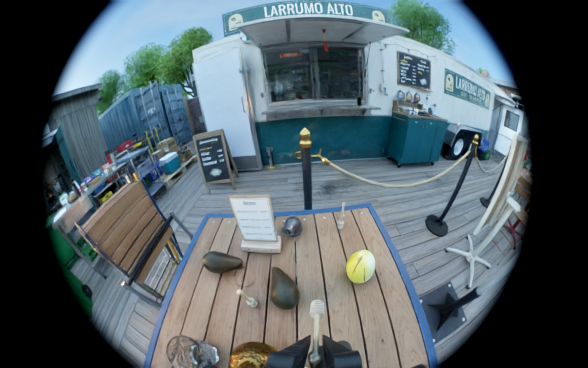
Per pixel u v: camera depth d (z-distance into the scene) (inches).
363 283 11.53
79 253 17.08
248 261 15.49
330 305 10.33
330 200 65.97
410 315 7.04
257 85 76.34
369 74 69.02
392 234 44.35
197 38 204.77
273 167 97.79
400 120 71.75
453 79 56.62
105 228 12.30
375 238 15.91
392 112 78.28
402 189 64.33
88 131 55.64
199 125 231.08
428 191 58.73
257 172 96.55
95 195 59.80
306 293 11.77
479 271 17.04
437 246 33.66
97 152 68.09
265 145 95.06
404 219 48.57
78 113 41.14
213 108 78.16
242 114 79.09
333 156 97.20
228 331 8.42
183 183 94.62
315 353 3.11
